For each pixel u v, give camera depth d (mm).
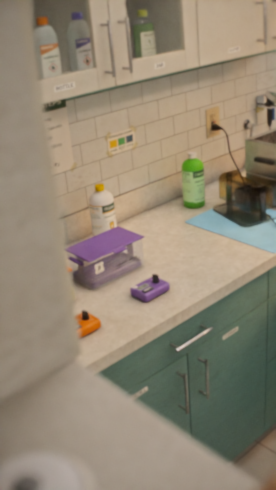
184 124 2308
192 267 1827
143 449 365
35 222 399
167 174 2322
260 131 2654
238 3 1872
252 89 2533
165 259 1893
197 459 354
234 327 1874
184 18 1732
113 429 384
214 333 1807
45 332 432
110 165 2111
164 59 1725
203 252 1914
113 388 423
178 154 2332
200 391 1833
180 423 1822
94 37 1537
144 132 2177
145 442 371
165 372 1694
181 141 2323
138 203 2243
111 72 1571
